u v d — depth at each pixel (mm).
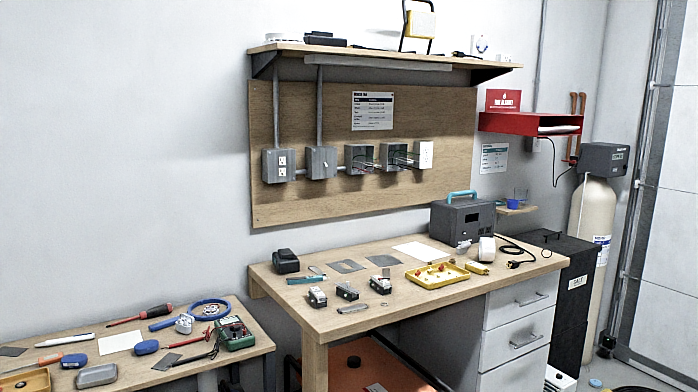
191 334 1340
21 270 1259
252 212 1587
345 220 1831
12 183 1208
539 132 1880
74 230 1313
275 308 1737
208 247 1545
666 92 2264
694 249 2230
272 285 1462
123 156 1345
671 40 2219
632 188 2420
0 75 1146
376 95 1765
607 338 2556
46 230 1274
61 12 1189
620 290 2583
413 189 1967
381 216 1927
